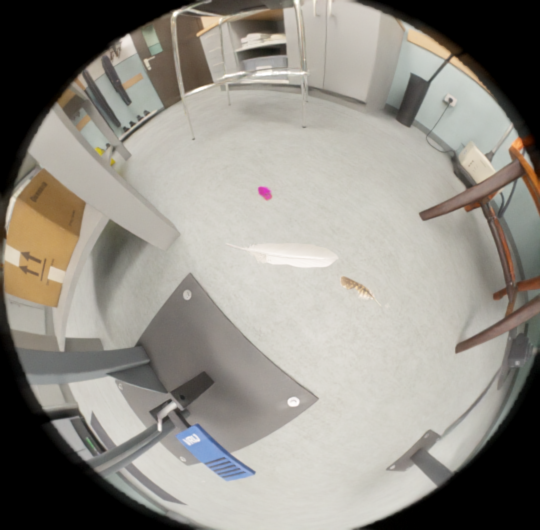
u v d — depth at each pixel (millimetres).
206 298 321
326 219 362
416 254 319
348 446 187
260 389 259
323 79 469
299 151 447
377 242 337
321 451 192
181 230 388
